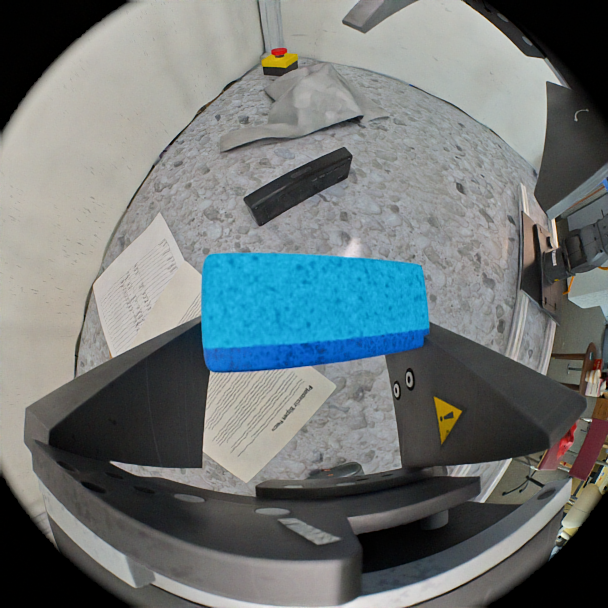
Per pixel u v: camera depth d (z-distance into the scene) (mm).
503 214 324
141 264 311
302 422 285
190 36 153
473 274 309
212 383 287
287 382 290
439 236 316
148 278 306
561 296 278
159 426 54
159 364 61
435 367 56
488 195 328
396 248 313
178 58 192
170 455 55
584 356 573
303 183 273
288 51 374
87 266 278
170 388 65
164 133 314
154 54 134
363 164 331
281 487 50
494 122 330
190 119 347
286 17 230
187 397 76
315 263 55
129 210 326
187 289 302
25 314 145
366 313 57
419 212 320
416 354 69
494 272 310
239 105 355
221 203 323
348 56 346
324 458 279
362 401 289
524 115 226
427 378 60
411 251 313
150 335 295
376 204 321
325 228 316
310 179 273
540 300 273
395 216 319
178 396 70
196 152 338
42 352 196
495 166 340
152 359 58
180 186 329
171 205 325
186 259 313
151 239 317
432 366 58
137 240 317
